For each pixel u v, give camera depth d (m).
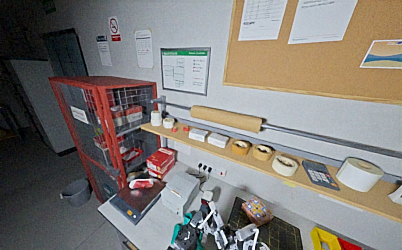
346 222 0.829
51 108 2.369
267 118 0.847
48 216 1.640
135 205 0.898
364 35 0.542
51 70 2.257
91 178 1.620
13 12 2.272
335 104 0.666
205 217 0.503
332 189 0.568
